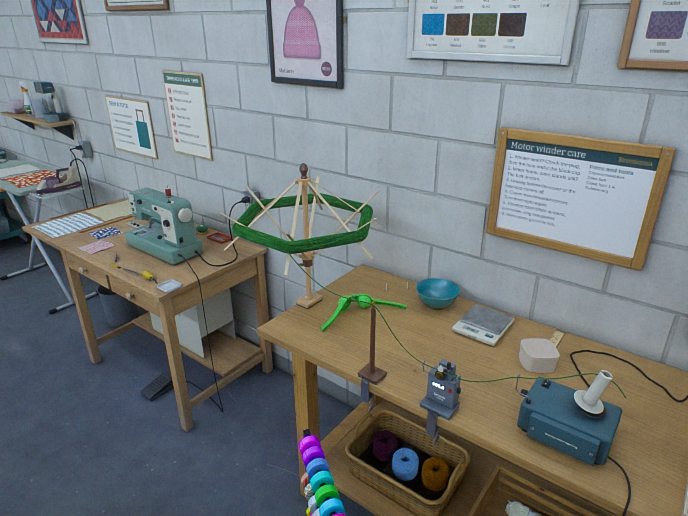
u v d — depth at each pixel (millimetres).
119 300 3093
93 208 3017
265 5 1981
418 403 1362
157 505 2021
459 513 1786
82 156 3254
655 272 1444
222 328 2850
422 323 1720
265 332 1673
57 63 3158
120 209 2993
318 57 1896
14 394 2624
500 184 1617
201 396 2412
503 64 1504
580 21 1344
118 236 2624
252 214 1732
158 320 2819
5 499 2048
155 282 2161
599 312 1585
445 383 1298
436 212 1826
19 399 2589
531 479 1917
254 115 2232
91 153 3274
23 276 3837
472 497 1846
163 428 2403
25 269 3893
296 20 1899
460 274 1855
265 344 2686
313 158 2105
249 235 1568
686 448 1216
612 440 1156
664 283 1439
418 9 1594
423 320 1738
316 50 1891
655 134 1328
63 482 2123
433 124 1712
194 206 2771
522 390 1322
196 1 2209
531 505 1795
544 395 1262
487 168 1648
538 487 1748
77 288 2651
